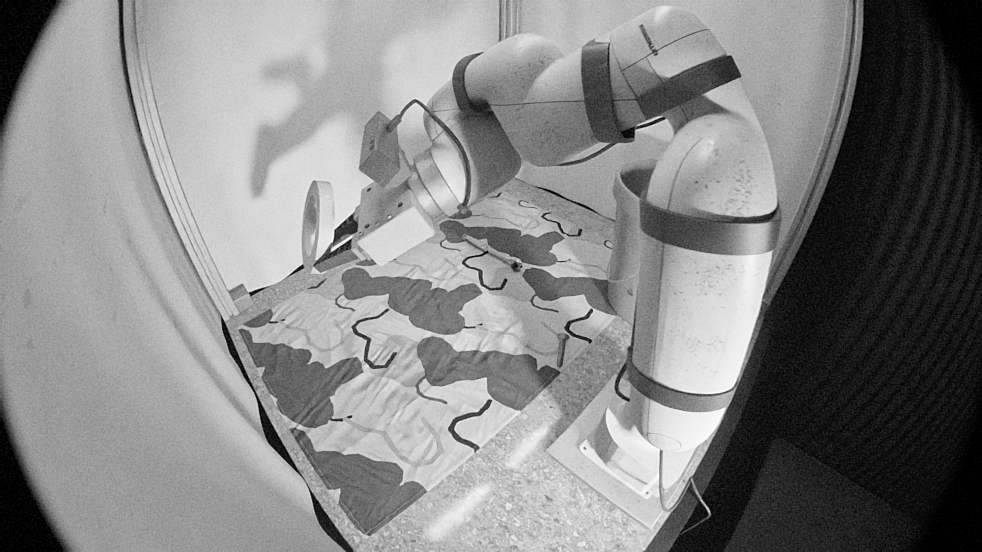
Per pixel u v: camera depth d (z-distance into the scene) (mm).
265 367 624
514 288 810
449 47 876
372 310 752
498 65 288
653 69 222
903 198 591
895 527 619
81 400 76
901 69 434
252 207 698
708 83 208
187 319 390
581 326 723
